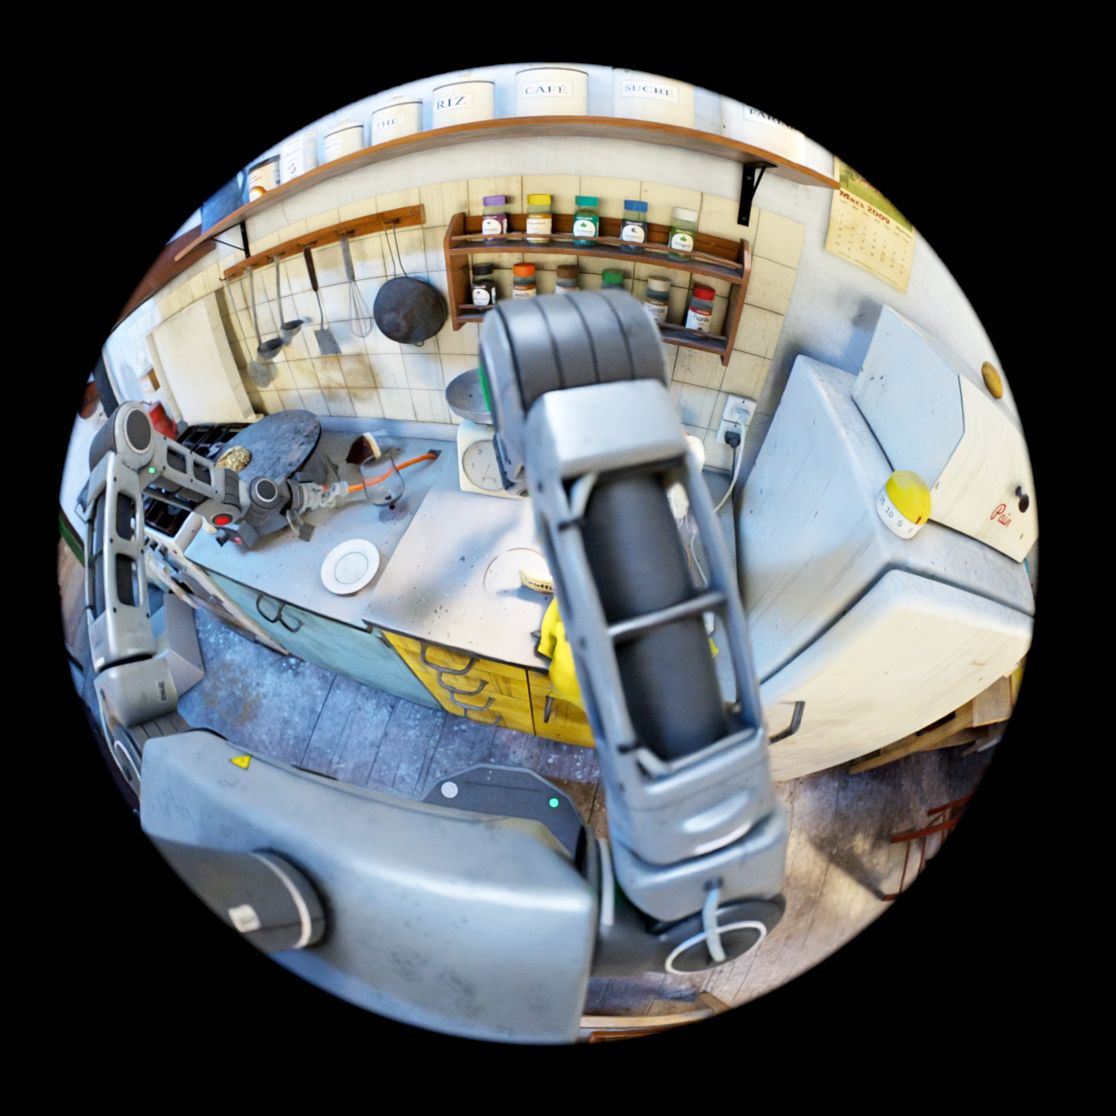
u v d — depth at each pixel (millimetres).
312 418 926
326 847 146
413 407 1023
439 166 487
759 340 659
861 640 350
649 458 179
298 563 851
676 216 474
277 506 585
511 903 137
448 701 1193
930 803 954
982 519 295
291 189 403
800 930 772
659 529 183
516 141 433
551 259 640
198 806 139
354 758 1293
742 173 390
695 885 141
